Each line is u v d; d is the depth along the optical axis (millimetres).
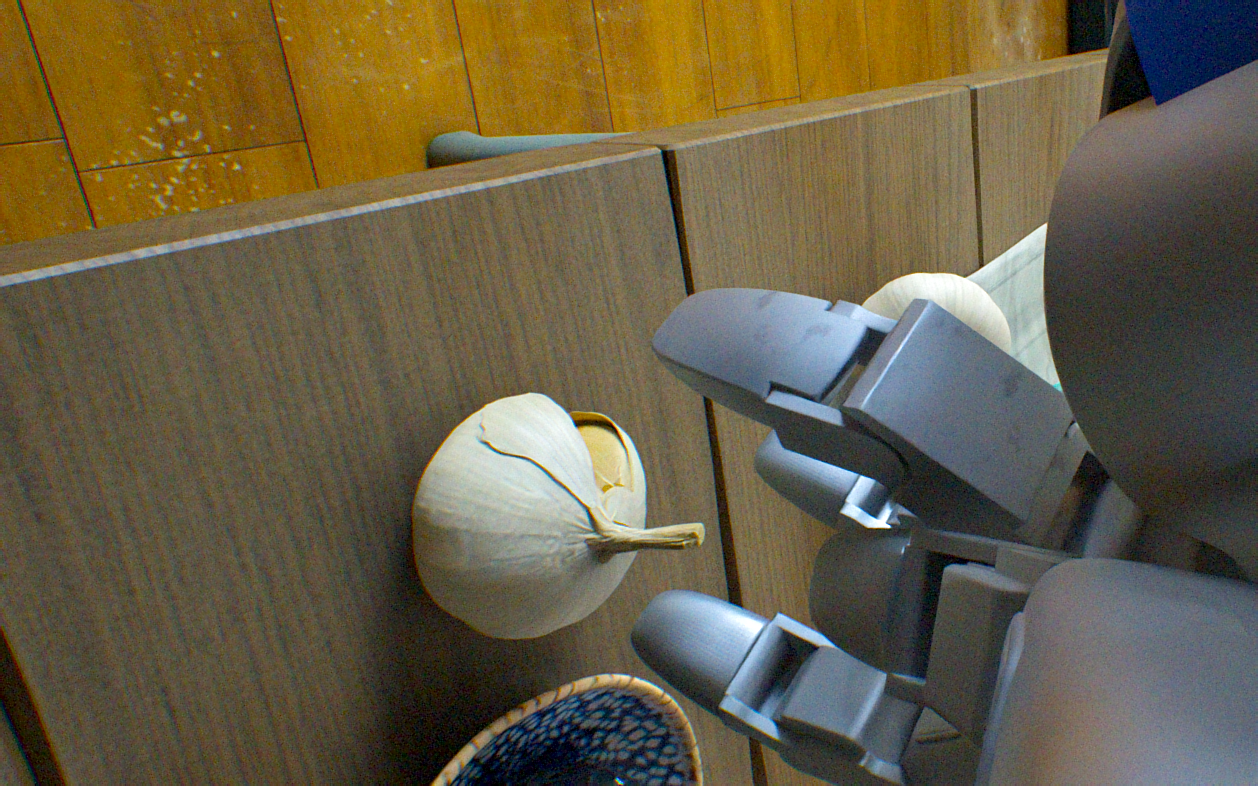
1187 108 112
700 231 326
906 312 182
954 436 173
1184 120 111
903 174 417
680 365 191
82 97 826
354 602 246
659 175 308
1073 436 189
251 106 930
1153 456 114
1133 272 109
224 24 903
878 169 402
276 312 222
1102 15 2217
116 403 200
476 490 236
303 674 238
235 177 927
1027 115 499
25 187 804
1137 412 112
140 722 211
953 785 197
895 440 171
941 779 199
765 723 242
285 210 235
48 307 189
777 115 376
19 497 189
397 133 1046
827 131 372
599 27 1236
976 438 174
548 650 297
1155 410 110
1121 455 117
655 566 329
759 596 375
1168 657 72
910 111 415
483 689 280
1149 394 110
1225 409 105
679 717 312
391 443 248
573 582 249
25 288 186
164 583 211
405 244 245
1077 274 114
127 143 855
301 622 236
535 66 1170
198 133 898
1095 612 82
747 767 382
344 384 237
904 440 169
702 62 1383
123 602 206
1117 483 121
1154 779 59
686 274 325
